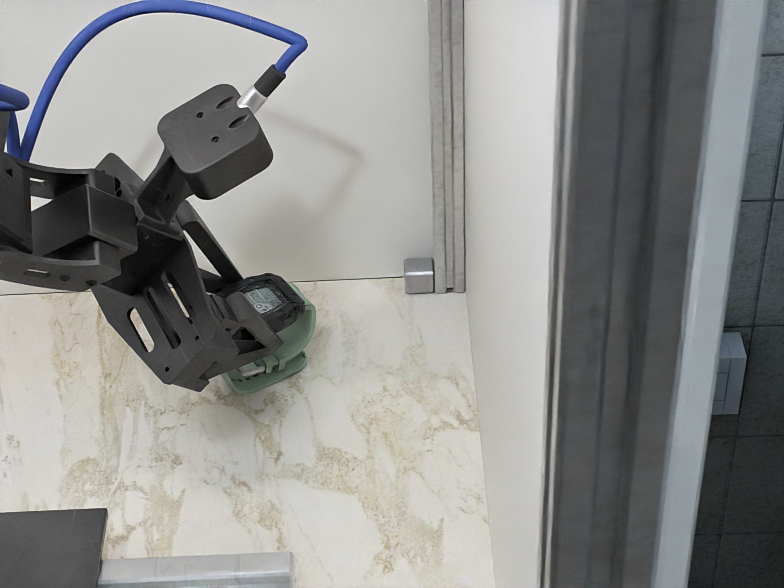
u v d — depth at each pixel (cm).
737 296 143.2
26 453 88.8
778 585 170.7
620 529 27.0
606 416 25.7
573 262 22.9
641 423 25.2
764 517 163.3
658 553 27.5
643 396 24.8
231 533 83.4
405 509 84.3
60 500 85.8
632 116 21.8
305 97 91.1
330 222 97.2
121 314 81.5
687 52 20.6
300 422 90.0
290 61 76.5
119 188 79.1
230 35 88.2
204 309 78.0
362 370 93.4
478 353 86.3
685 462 25.8
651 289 23.3
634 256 23.5
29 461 88.3
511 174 57.0
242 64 89.5
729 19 20.3
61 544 77.1
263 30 76.3
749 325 145.6
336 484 86.0
